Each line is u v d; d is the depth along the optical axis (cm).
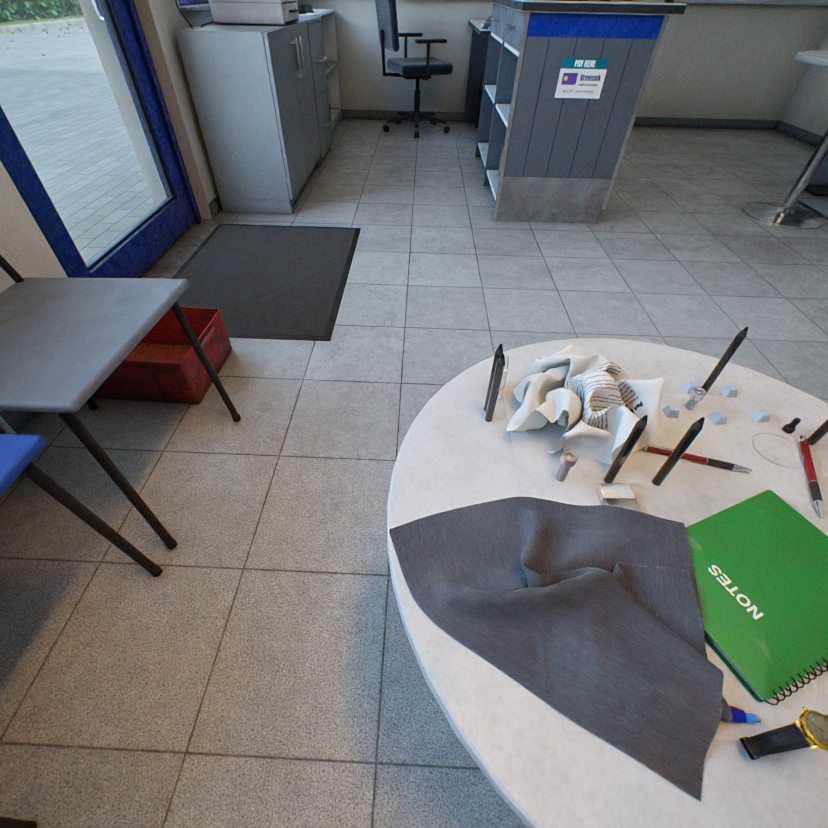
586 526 48.8
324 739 76.7
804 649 39.5
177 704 80.1
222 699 80.8
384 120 424.3
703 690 36.6
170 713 79.1
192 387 131.7
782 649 39.5
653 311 180.0
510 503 51.5
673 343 163.9
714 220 252.1
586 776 33.8
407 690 82.2
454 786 72.4
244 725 78.0
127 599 93.5
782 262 214.2
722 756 34.8
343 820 69.3
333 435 128.2
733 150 362.9
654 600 43.1
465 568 45.6
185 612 91.8
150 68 189.9
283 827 68.6
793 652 39.3
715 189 291.3
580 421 54.2
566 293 189.6
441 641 40.7
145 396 135.3
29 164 134.7
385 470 119.3
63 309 91.0
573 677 38.2
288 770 73.6
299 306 178.0
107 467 82.3
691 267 209.0
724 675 39.0
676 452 49.4
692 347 162.3
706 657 39.6
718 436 59.8
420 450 57.3
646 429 55.8
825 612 41.9
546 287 193.1
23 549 101.3
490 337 165.1
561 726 36.1
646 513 49.4
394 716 79.3
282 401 138.3
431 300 183.8
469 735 35.6
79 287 97.8
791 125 399.6
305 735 77.1
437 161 328.4
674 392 66.2
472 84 401.6
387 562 100.3
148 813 69.6
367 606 93.2
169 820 69.0
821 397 143.3
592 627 40.3
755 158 346.6
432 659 39.6
